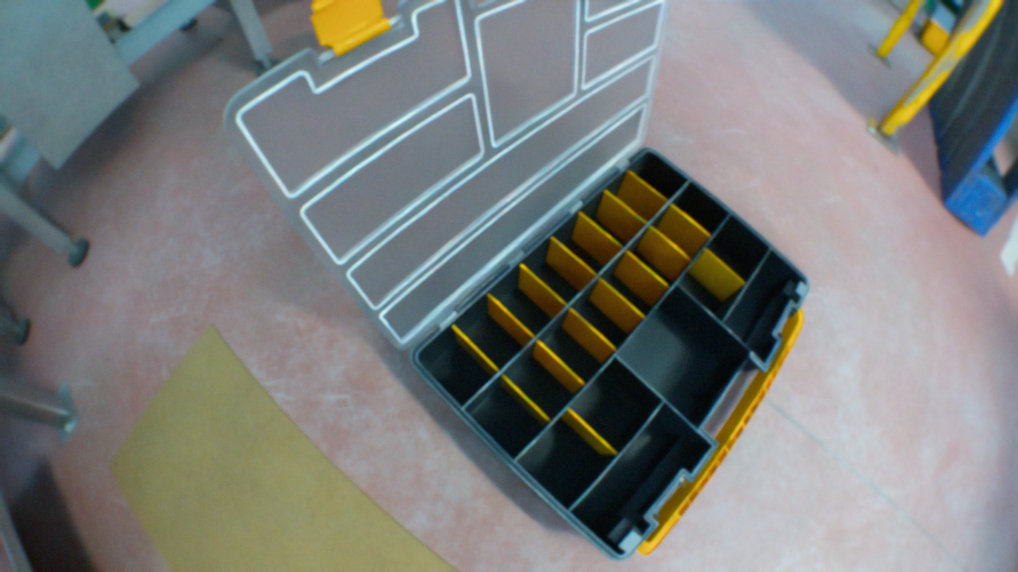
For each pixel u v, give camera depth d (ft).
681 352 1.566
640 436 1.429
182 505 1.199
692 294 1.672
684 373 1.531
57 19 0.743
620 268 1.624
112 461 1.218
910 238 1.915
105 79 1.174
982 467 1.274
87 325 1.484
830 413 1.466
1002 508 1.126
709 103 2.220
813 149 2.141
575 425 1.361
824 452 1.395
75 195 1.853
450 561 1.233
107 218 1.767
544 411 1.460
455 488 1.342
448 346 1.521
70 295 1.545
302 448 1.352
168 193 1.836
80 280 1.588
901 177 2.154
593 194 1.593
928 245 1.909
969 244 1.969
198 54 2.448
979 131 1.595
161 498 1.195
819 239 1.844
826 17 3.237
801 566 1.194
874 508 1.269
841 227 1.892
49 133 1.024
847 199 1.988
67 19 0.792
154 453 1.270
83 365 1.394
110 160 1.975
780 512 1.299
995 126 1.358
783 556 1.221
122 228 1.737
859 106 2.463
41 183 1.928
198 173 1.893
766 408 1.479
